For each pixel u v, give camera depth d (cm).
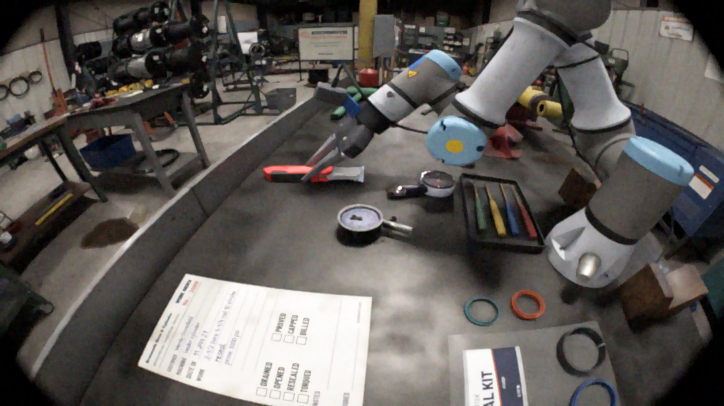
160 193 176.6
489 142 56.5
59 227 134.3
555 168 51.7
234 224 35.0
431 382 17.7
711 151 79.8
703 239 104.4
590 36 18.8
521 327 21.7
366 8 106.1
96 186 153.7
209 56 253.1
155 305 22.8
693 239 121.7
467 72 814.7
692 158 94.2
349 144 36.2
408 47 1028.2
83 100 156.4
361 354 20.3
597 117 24.4
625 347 16.5
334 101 34.4
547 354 18.4
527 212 35.9
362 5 105.1
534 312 23.0
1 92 173.1
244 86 547.1
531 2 15.1
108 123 129.3
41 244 116.3
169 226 28.0
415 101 34.7
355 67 676.3
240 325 22.2
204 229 33.9
